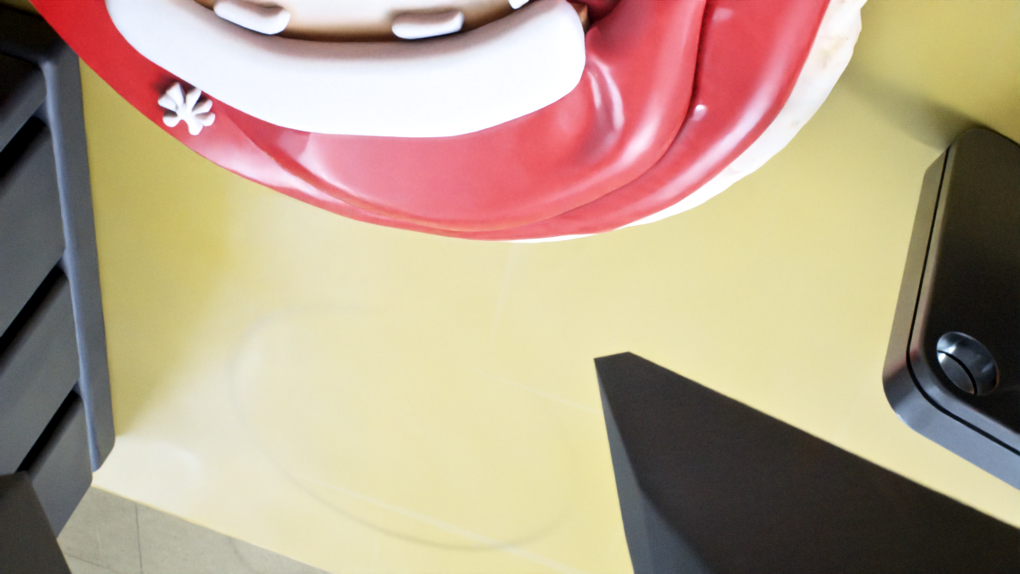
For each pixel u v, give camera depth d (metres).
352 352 0.217
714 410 0.054
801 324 0.186
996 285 0.143
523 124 0.155
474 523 0.239
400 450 0.231
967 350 0.139
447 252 0.196
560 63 0.146
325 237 0.201
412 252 0.198
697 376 0.198
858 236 0.173
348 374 0.221
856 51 0.155
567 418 0.213
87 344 0.225
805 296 0.182
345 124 0.160
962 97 0.155
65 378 0.221
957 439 0.136
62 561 0.066
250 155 0.176
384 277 0.203
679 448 0.051
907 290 0.144
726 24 0.143
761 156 0.158
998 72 0.152
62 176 0.198
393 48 0.153
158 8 0.158
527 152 0.158
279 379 0.227
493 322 0.203
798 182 0.170
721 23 0.143
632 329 0.196
